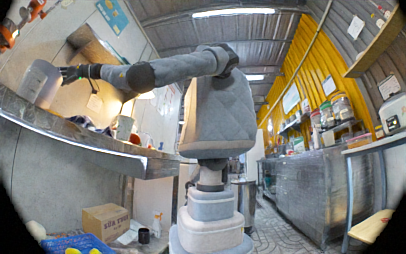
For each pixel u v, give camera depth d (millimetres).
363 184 458
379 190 343
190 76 398
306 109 1598
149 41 1554
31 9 145
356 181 497
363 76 680
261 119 4946
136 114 1338
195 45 2384
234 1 1583
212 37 2262
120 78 319
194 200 418
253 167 3680
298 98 2064
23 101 100
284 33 1981
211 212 392
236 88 539
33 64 182
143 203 957
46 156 381
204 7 1658
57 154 457
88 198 586
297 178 934
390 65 357
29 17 148
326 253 305
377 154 474
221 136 432
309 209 672
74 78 372
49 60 423
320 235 428
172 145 2231
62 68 342
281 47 2302
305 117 1678
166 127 2059
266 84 3611
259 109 5390
